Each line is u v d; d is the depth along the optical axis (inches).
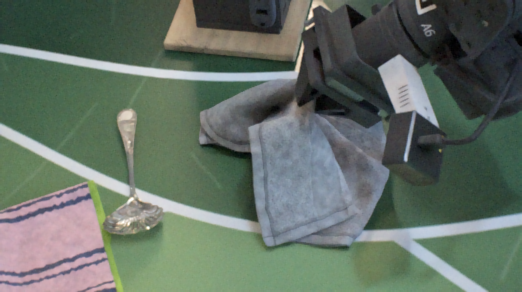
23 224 31.59
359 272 28.98
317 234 29.89
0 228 31.31
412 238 29.63
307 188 29.78
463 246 29.20
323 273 29.11
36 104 35.96
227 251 30.11
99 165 33.37
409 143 23.90
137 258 30.33
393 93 25.69
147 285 29.56
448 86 26.28
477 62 24.58
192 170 32.69
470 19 23.43
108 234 31.06
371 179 30.48
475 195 30.52
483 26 23.13
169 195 32.02
